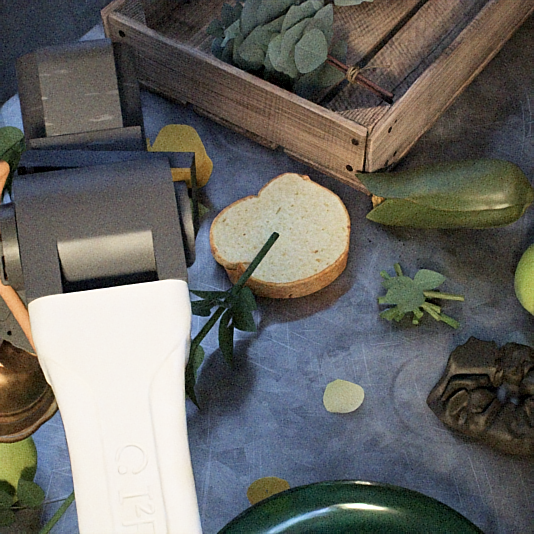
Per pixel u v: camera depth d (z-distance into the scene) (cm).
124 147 71.0
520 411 122.6
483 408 123.1
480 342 127.1
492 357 126.0
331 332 130.7
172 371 63.0
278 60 144.4
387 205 135.9
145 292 63.8
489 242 137.3
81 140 70.9
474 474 121.4
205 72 143.1
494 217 132.9
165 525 60.6
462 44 144.1
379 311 132.2
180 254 64.4
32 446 118.0
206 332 126.2
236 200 140.7
